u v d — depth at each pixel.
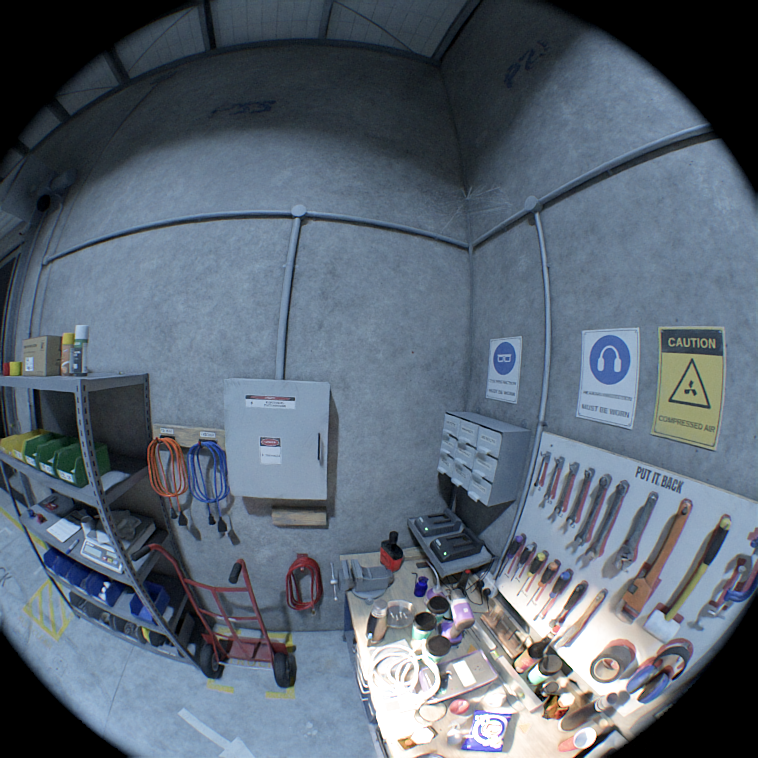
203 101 0.594
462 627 0.513
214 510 1.000
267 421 0.909
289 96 0.750
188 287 0.864
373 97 0.863
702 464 0.176
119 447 0.847
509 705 0.241
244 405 0.882
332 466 1.104
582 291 0.544
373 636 0.597
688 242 0.152
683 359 0.246
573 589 0.416
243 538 1.047
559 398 0.662
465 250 1.125
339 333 1.043
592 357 0.533
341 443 1.101
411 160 0.995
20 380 0.311
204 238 0.845
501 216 0.855
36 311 0.540
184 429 0.903
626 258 0.362
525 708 0.203
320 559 1.151
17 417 0.527
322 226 0.963
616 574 0.305
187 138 0.668
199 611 0.755
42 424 0.645
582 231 0.485
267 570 1.094
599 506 0.435
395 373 1.117
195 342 0.907
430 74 0.875
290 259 0.926
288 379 1.019
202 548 1.000
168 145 0.641
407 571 1.031
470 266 1.138
